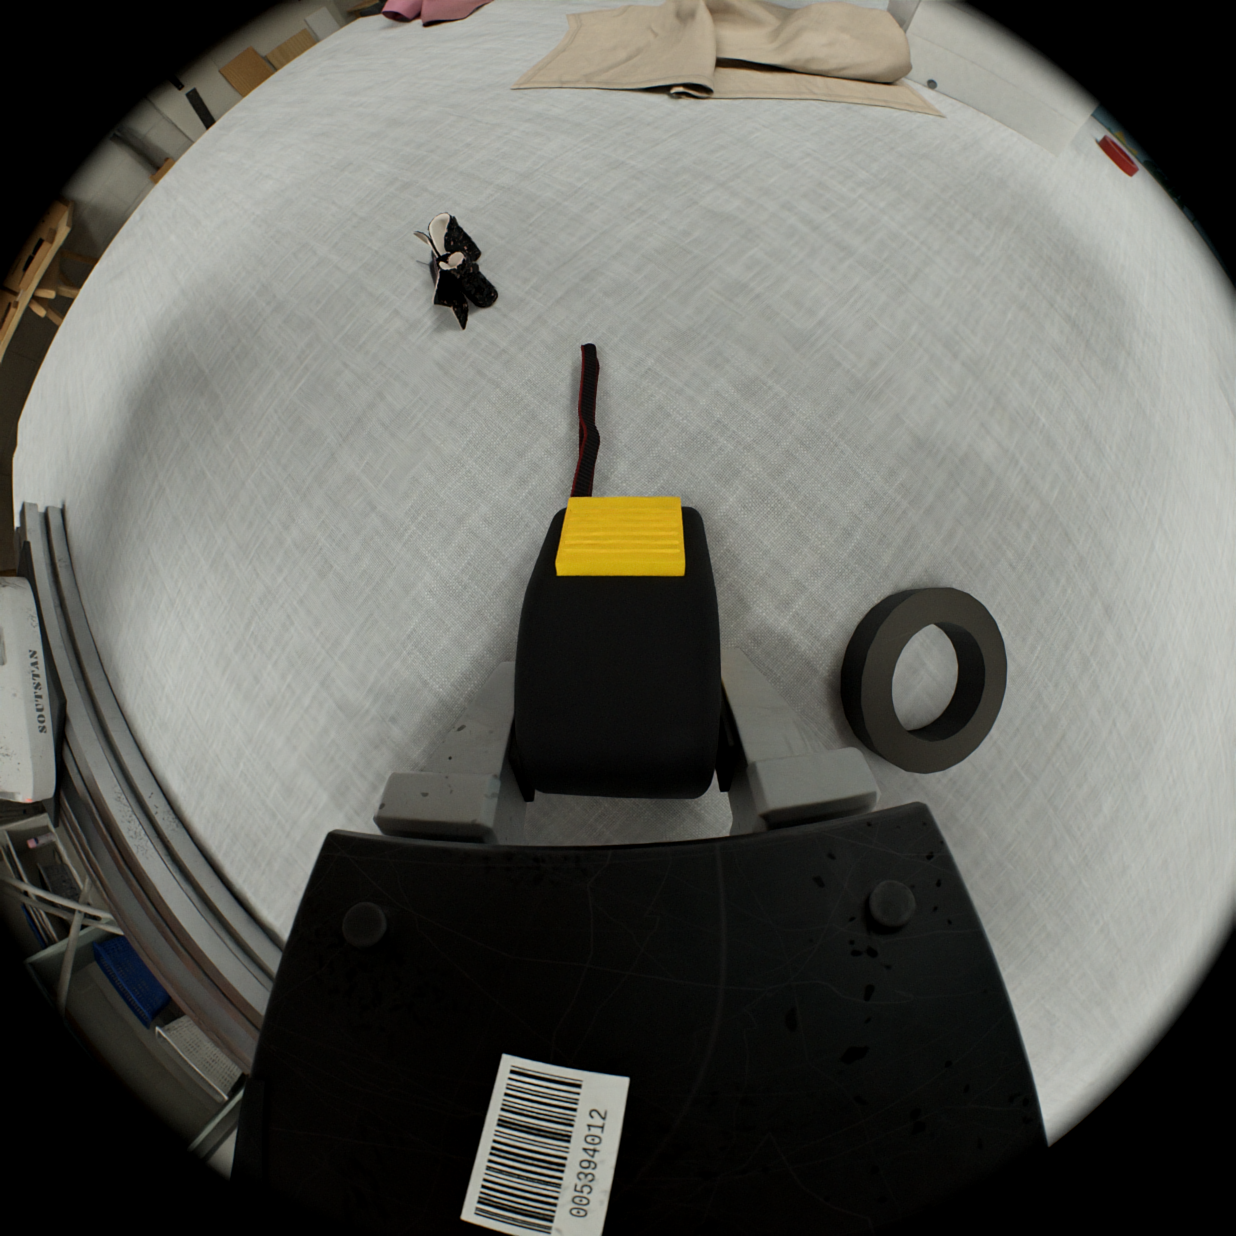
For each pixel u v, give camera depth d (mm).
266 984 124
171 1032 787
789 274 131
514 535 137
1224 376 99
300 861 143
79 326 182
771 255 131
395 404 141
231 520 147
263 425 147
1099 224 112
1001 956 118
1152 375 112
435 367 140
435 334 141
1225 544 105
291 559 144
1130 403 116
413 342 141
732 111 133
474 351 139
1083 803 117
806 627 130
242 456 147
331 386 144
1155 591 115
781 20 125
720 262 133
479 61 146
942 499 126
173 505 152
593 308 136
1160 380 112
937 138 123
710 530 132
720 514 132
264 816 145
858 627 127
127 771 137
